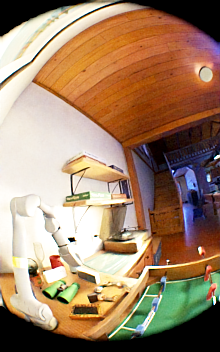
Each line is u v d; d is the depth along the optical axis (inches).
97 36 16.24
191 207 191.83
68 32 7.12
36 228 21.46
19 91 18.85
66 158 38.60
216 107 45.57
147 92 46.81
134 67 32.20
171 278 8.51
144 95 49.02
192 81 32.75
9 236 14.41
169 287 6.83
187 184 309.75
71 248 15.64
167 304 3.54
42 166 29.20
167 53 21.13
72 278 14.18
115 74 36.22
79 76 34.96
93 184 47.43
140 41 18.01
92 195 27.65
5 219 15.38
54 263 17.24
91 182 46.71
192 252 40.52
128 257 25.97
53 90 38.67
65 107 45.28
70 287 9.57
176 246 59.18
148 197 125.64
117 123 71.63
